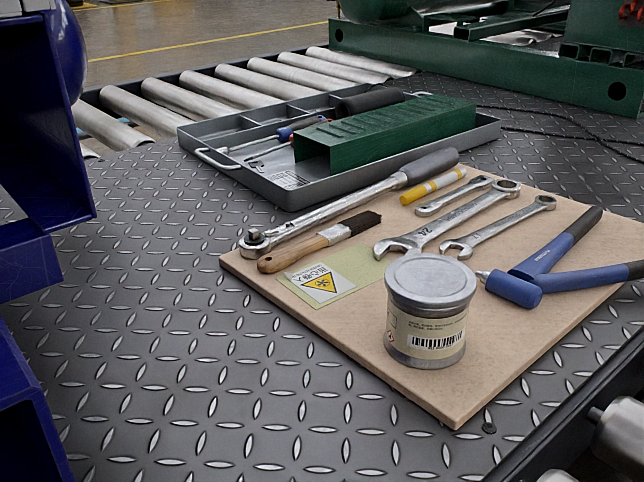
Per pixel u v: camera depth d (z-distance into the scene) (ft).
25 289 1.335
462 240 2.211
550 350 1.739
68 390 1.639
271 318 1.912
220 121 3.509
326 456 1.417
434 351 1.587
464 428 1.484
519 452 1.441
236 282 2.107
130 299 2.028
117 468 1.401
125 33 12.082
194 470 1.390
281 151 3.244
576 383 1.615
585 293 1.927
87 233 2.468
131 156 3.269
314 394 1.602
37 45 1.246
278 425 1.507
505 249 2.191
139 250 2.329
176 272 2.177
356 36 5.390
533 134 3.429
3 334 1.010
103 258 2.281
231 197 2.753
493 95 4.182
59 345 1.816
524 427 1.482
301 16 13.574
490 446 1.432
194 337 1.834
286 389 1.622
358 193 2.496
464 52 4.489
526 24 4.804
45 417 0.931
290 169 3.008
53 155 1.474
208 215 2.591
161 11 14.917
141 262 2.247
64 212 1.385
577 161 3.044
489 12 6.753
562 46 3.872
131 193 2.822
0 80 1.669
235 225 2.500
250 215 2.581
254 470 1.386
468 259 2.134
